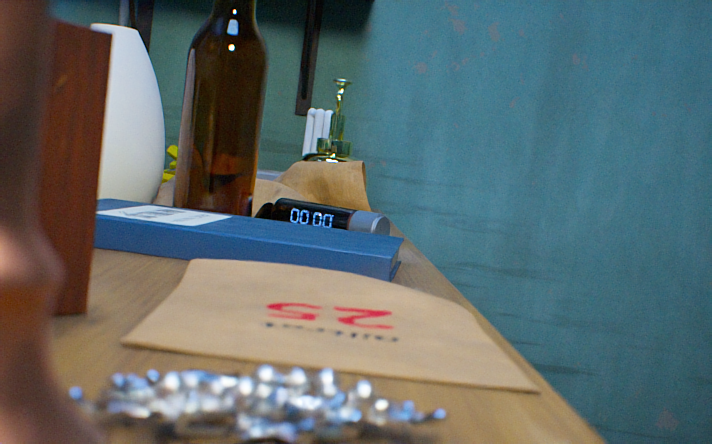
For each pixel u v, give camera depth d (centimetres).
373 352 41.9
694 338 170.0
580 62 163.4
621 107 164.6
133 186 85.5
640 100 164.5
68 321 41.1
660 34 163.3
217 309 47.7
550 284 167.9
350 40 161.5
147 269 59.1
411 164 164.4
